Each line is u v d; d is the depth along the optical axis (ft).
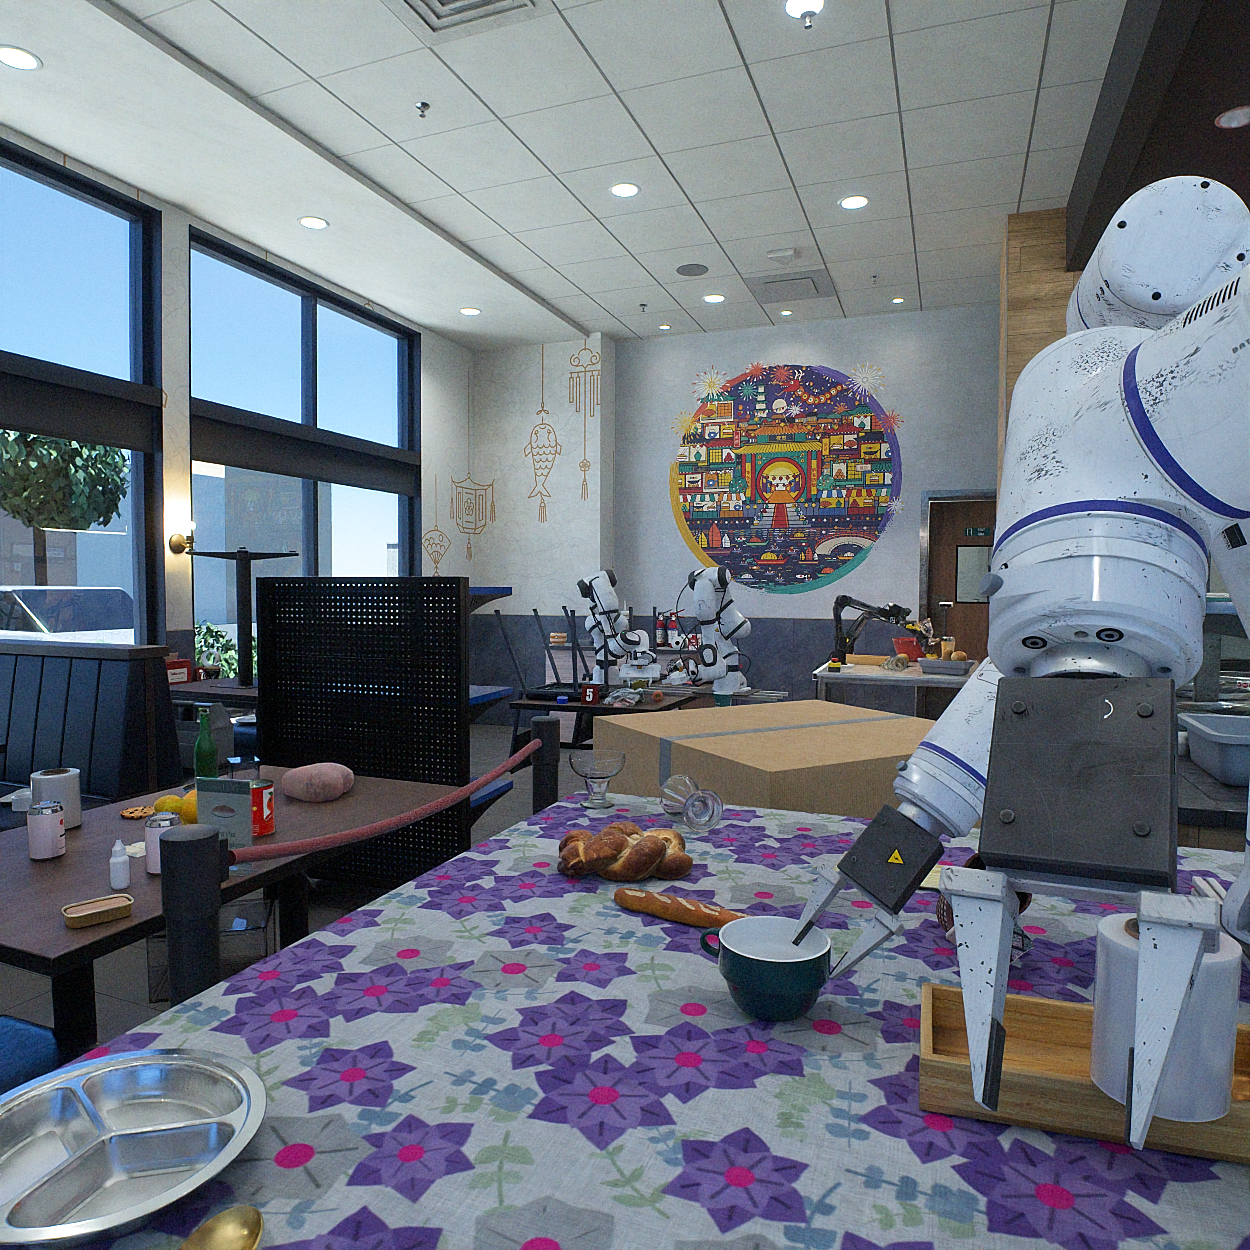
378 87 12.373
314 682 11.215
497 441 26.081
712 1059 2.660
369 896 10.898
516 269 19.768
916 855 2.933
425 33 11.106
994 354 21.896
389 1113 2.366
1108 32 10.866
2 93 11.977
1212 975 1.998
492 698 11.167
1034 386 1.528
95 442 14.747
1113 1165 2.130
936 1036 2.724
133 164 14.229
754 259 19.081
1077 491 1.322
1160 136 11.531
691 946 3.515
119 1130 2.109
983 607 22.734
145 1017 8.344
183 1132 2.133
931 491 22.591
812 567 23.897
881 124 13.329
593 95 12.615
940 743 2.993
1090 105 12.606
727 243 18.192
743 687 14.683
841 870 3.020
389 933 3.625
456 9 10.617
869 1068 2.603
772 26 10.961
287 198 15.647
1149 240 2.610
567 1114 2.372
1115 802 1.126
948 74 11.939
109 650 11.328
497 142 13.998
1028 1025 2.689
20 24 10.454
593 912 3.883
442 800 5.394
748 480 24.444
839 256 18.838
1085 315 3.062
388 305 21.822
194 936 3.521
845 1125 2.320
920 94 12.464
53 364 13.804
